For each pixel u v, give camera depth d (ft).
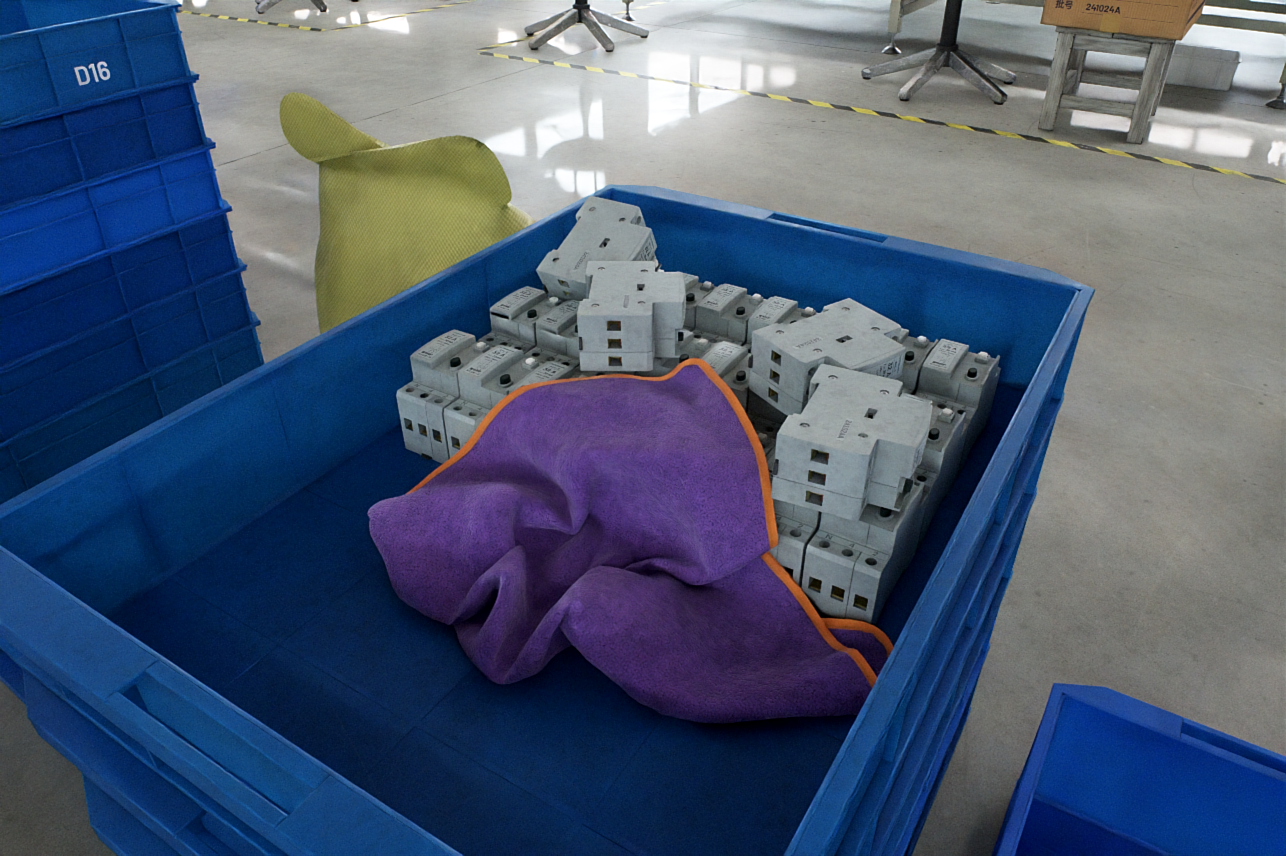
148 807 1.347
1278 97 9.428
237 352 4.585
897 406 1.585
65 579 1.572
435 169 2.814
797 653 1.564
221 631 1.628
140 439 1.625
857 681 1.468
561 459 1.747
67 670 1.180
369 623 1.646
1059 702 2.446
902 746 1.426
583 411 1.814
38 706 1.500
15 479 3.828
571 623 1.472
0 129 3.362
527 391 1.877
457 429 1.961
